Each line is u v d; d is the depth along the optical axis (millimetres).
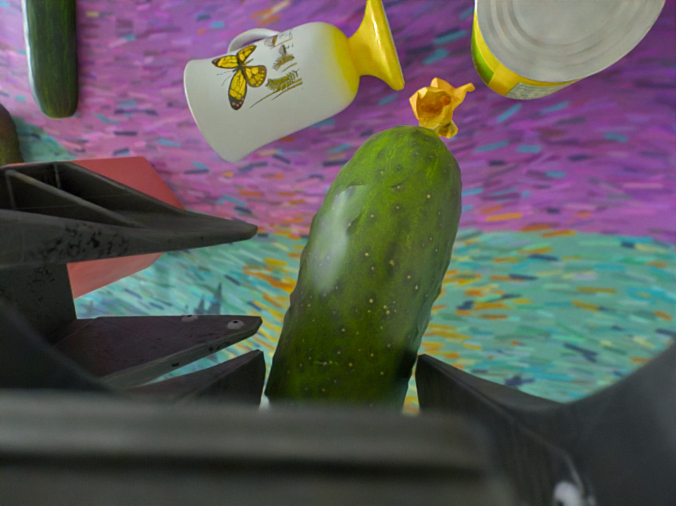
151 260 391
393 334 126
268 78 266
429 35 293
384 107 314
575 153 287
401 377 136
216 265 391
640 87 267
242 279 387
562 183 294
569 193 294
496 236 315
